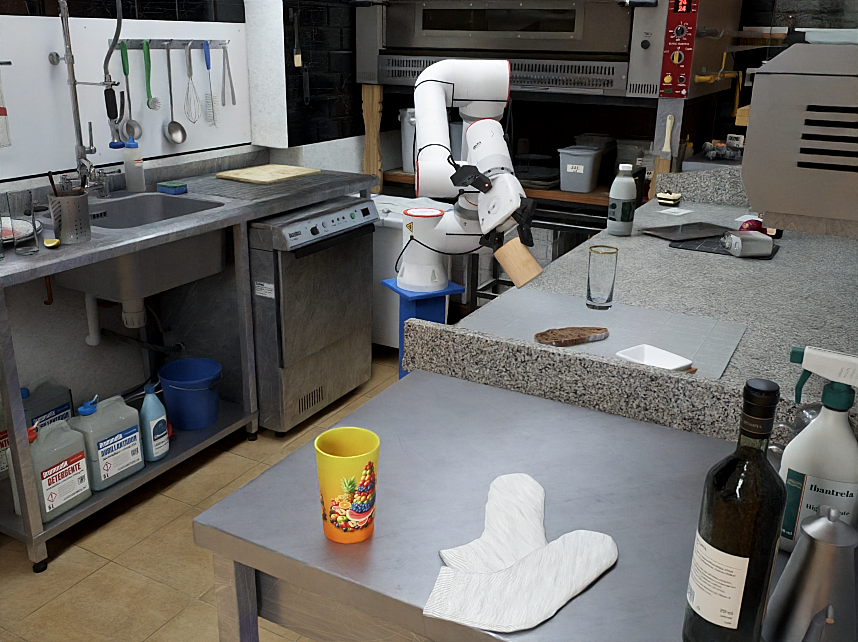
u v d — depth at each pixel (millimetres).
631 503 1108
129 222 2916
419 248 2239
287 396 2998
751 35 3563
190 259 2686
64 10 2591
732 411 1308
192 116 3270
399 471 1179
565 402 1451
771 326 1810
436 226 2228
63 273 2601
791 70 1122
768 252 2366
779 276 2198
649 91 3290
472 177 1568
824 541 794
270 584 1111
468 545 991
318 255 2990
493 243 1592
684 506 1103
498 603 892
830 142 1123
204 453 2967
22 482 2197
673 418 1361
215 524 1044
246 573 1090
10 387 2109
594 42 3290
